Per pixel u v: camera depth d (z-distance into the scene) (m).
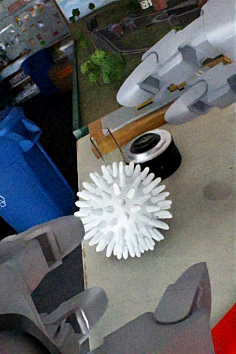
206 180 0.288
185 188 0.294
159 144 0.307
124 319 0.221
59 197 1.911
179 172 0.317
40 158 1.785
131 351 0.097
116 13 2.023
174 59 0.194
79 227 0.200
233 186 0.266
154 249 0.257
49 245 0.181
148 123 0.403
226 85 0.226
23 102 5.879
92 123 0.486
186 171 0.312
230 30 0.156
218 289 0.203
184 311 0.111
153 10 1.415
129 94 0.233
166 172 0.315
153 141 0.310
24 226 1.881
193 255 0.234
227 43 0.165
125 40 1.044
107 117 0.463
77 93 0.715
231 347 0.167
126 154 0.329
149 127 0.407
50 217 1.890
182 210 0.275
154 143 0.312
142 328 0.108
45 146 3.187
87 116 0.578
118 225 0.221
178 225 0.264
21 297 0.104
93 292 0.212
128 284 0.243
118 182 0.227
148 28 1.035
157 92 0.233
